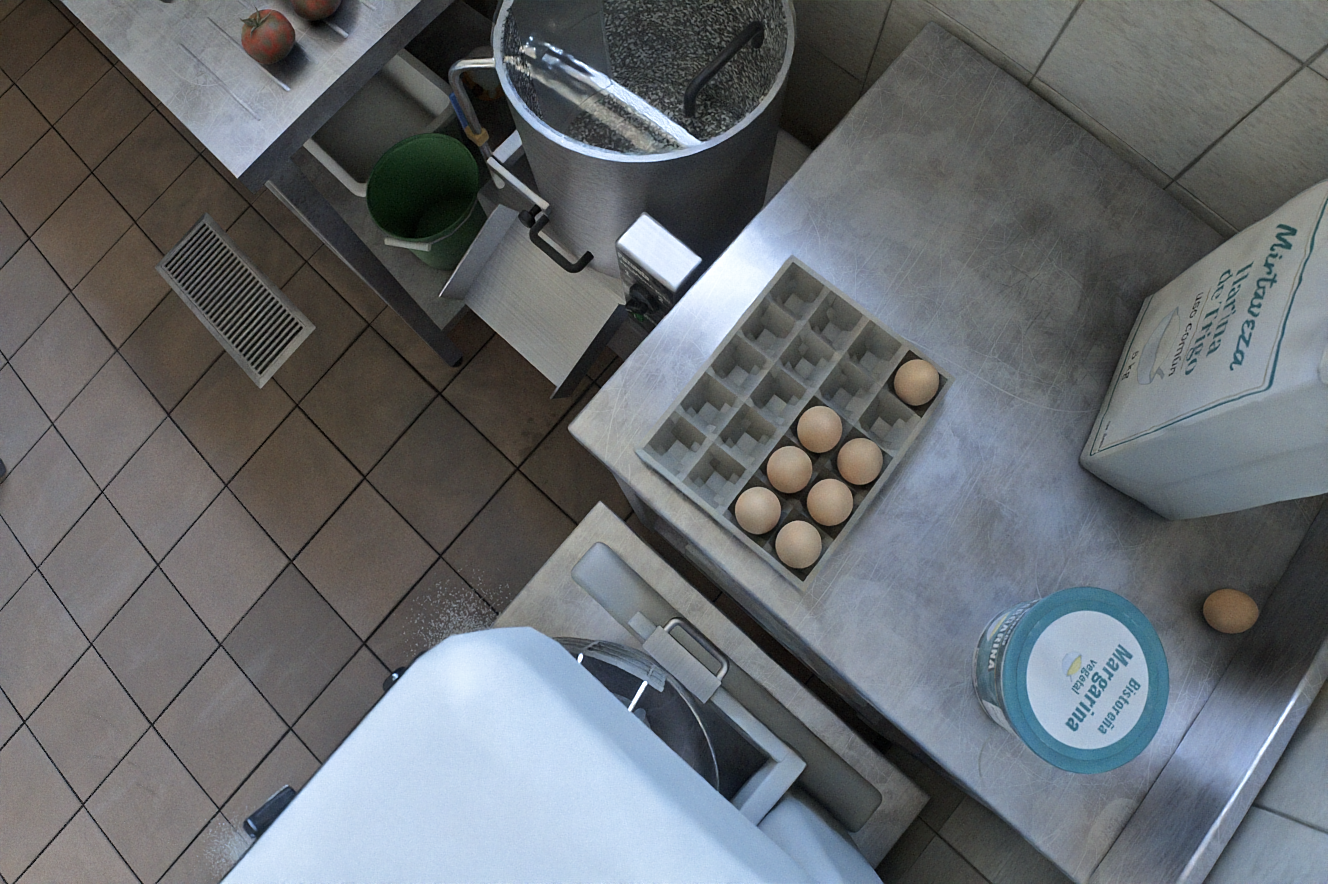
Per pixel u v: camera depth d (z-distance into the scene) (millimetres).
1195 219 774
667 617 1082
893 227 789
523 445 1679
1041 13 758
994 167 801
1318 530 671
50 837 1515
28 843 1514
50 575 1663
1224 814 544
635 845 349
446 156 1487
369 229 1618
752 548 689
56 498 1710
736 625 1132
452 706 368
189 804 1522
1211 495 600
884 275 777
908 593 699
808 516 698
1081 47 752
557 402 1698
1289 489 524
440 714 366
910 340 758
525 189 1037
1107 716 565
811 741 1030
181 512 1685
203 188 1896
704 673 866
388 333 1761
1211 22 627
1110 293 759
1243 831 557
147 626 1623
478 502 1654
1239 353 506
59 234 1895
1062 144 804
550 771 360
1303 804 527
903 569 705
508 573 1614
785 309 760
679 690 803
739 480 718
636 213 939
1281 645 614
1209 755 601
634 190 884
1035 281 766
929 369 685
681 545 1421
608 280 1158
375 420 1711
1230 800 547
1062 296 761
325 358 1755
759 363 741
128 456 1725
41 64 2049
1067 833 636
